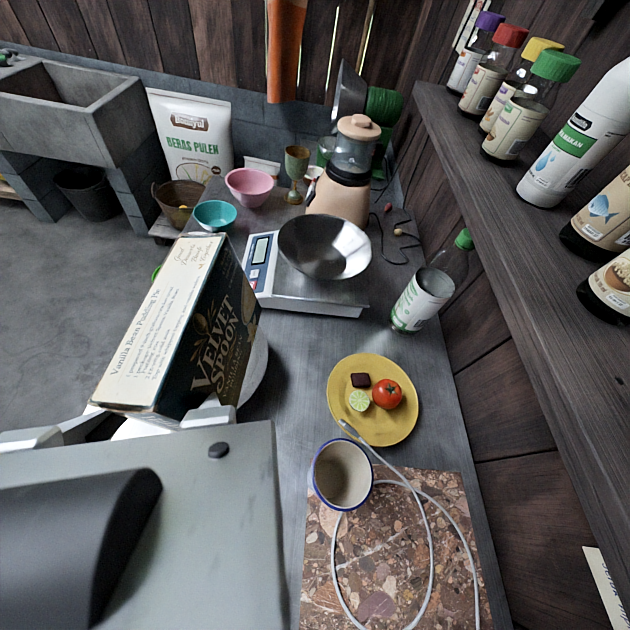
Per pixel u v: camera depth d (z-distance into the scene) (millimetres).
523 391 421
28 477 72
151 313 140
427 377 584
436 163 825
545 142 414
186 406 134
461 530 436
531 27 510
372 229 853
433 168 841
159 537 54
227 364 174
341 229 656
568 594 323
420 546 416
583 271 237
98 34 1325
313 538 403
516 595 387
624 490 136
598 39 379
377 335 627
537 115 292
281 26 1192
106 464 76
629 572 125
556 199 280
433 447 503
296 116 1551
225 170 1647
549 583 346
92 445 85
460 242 434
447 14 896
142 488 56
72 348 1299
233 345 182
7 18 1301
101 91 1479
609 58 361
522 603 377
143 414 116
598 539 138
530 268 229
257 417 488
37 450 84
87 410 456
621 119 222
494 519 442
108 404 117
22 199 1592
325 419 504
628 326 205
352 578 384
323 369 560
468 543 427
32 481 70
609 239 225
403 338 633
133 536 51
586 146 241
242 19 1251
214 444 80
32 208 1640
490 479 461
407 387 545
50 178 1648
